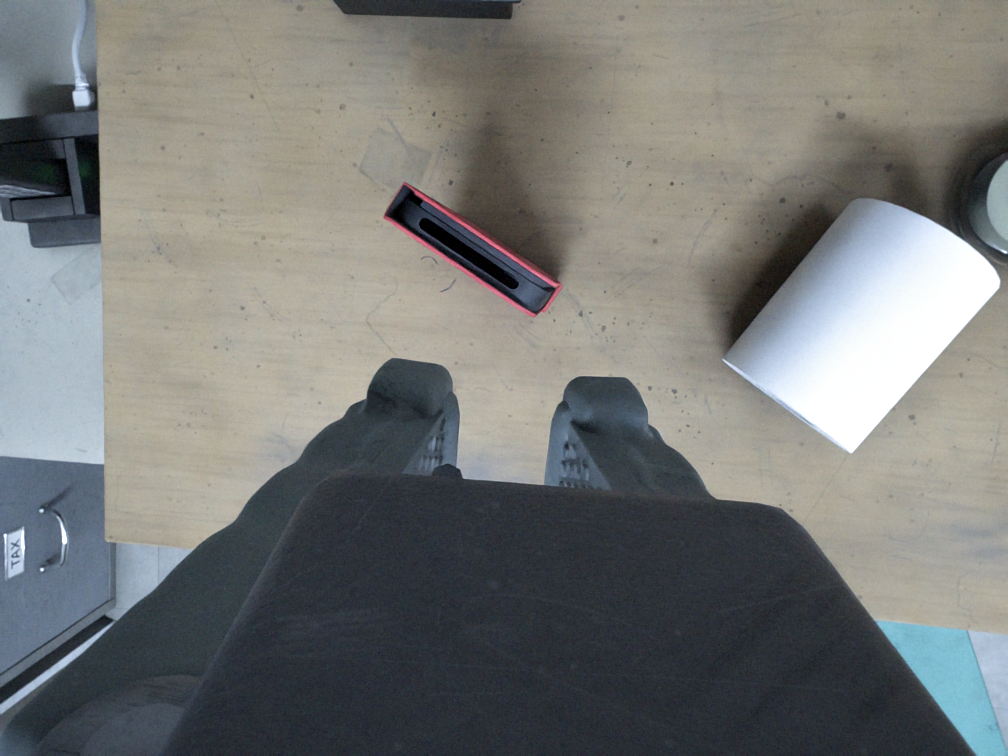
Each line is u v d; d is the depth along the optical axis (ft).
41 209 1.843
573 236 1.340
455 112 1.334
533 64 1.310
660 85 1.291
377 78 1.342
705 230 1.314
